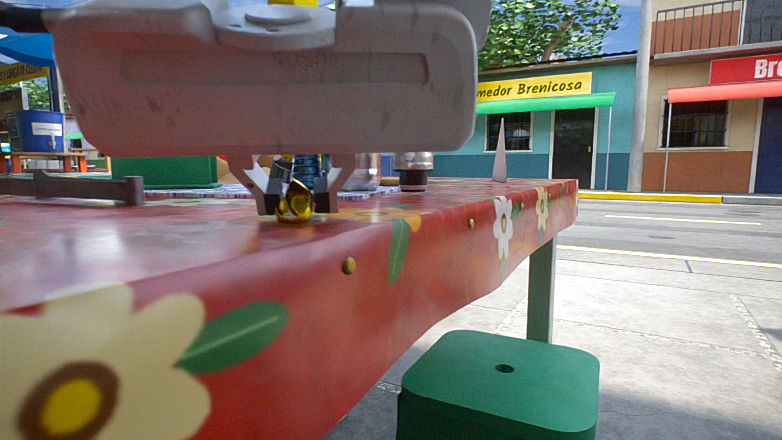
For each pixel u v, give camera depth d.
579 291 2.655
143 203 0.364
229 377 0.153
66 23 0.178
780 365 1.683
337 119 0.223
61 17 0.177
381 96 0.218
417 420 0.643
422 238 0.288
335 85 0.212
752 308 2.338
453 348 0.792
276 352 0.172
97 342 0.116
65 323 0.110
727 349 1.828
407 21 0.198
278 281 0.174
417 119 0.227
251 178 0.247
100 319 0.117
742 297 2.530
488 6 0.211
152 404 0.129
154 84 0.204
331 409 0.200
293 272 0.181
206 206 0.352
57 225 0.243
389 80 0.216
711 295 2.570
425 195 0.472
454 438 0.618
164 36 0.184
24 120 2.953
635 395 1.462
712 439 1.228
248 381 0.160
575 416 0.578
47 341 0.107
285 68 0.207
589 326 2.089
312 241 0.195
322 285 0.197
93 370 0.115
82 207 0.345
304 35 0.187
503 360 0.743
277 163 0.637
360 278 0.224
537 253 0.951
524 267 3.273
